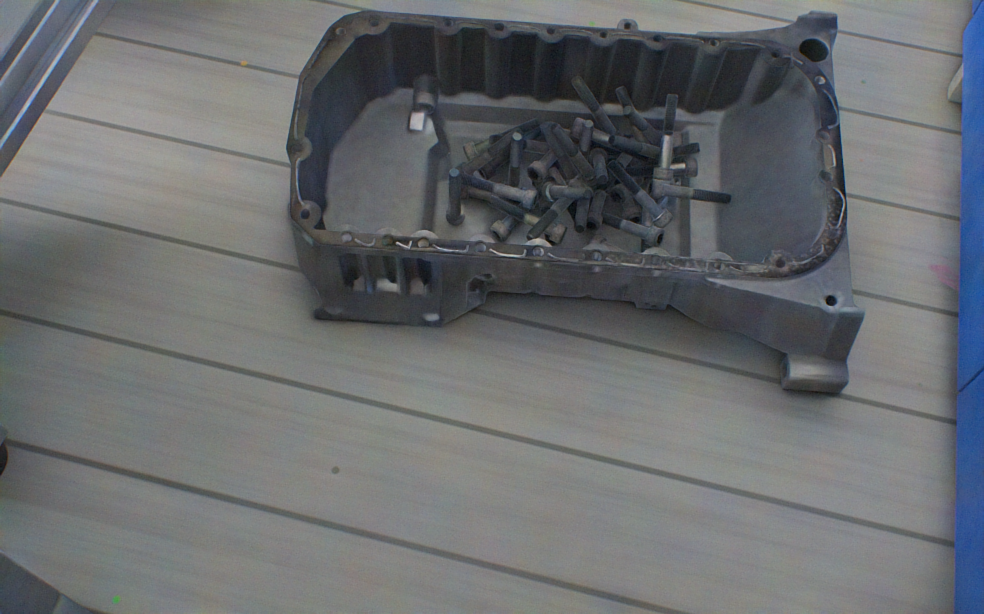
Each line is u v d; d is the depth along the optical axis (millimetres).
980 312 688
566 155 828
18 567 317
